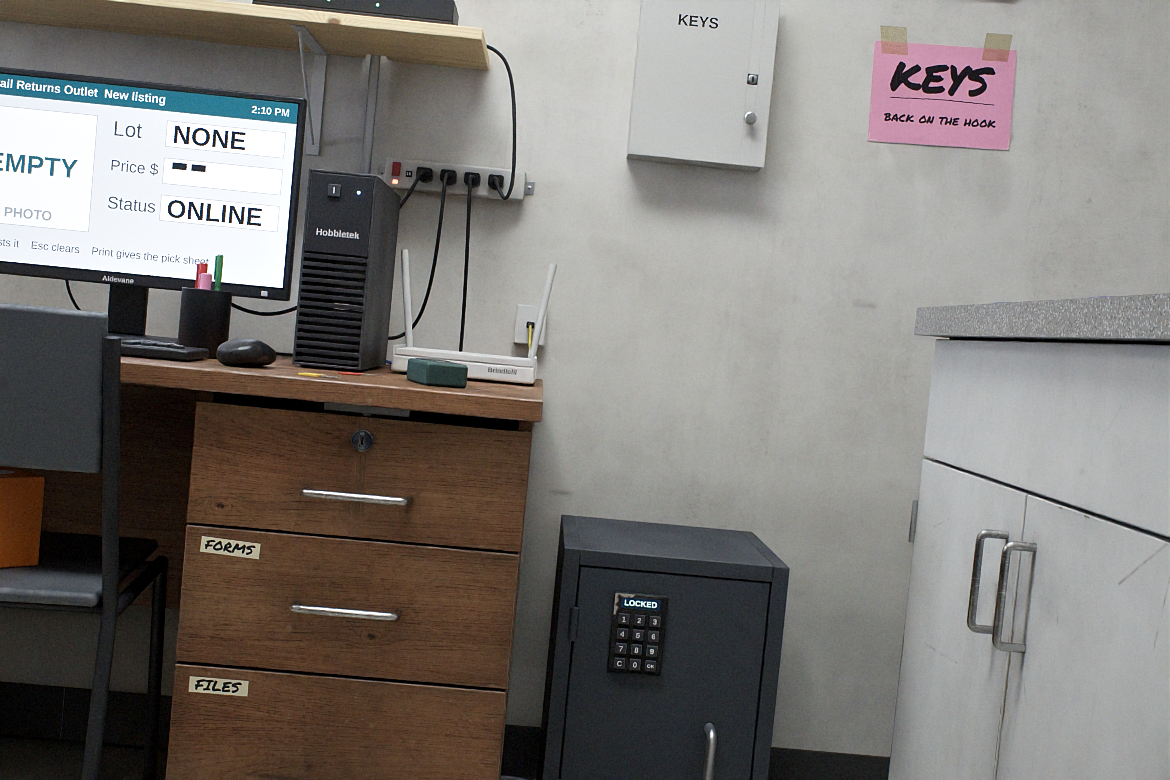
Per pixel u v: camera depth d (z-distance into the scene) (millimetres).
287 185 2081
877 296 2383
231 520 1668
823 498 2397
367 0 2146
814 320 2381
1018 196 2382
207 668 1676
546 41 2342
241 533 1669
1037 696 1361
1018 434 1484
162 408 2271
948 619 1664
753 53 2287
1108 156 2384
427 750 1690
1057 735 1302
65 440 1579
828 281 2379
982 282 2388
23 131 2064
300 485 1669
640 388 2377
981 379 1625
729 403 2383
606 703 2019
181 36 2298
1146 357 1188
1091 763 1221
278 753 1684
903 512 2403
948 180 2377
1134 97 2381
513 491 1678
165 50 2321
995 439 1556
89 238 2075
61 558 1806
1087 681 1246
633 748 2024
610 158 2355
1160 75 2380
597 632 2013
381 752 1688
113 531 1605
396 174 2303
